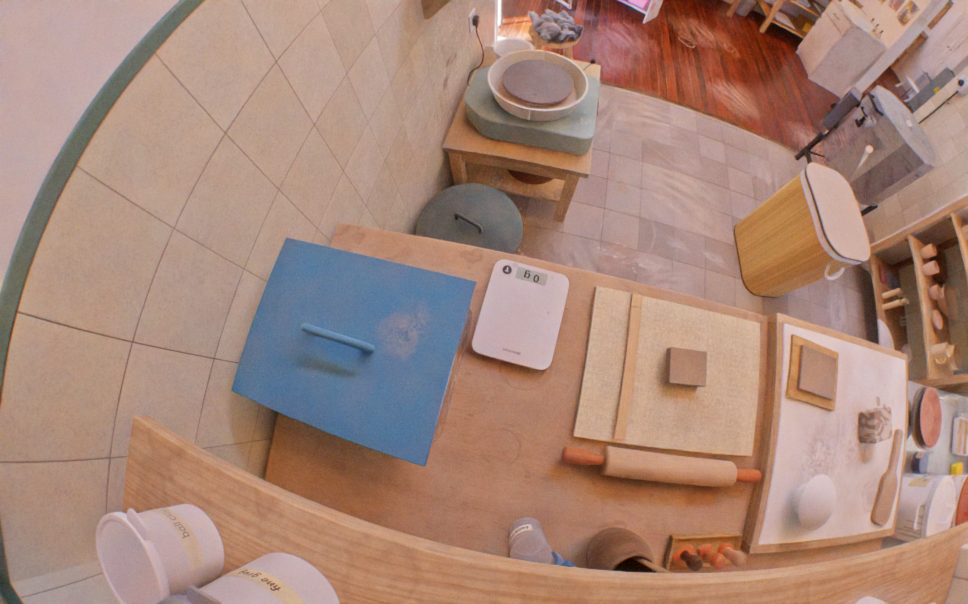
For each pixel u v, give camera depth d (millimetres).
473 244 1113
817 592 210
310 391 435
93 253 207
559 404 594
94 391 221
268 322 459
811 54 2024
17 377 127
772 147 1849
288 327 457
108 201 212
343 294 471
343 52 525
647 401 585
